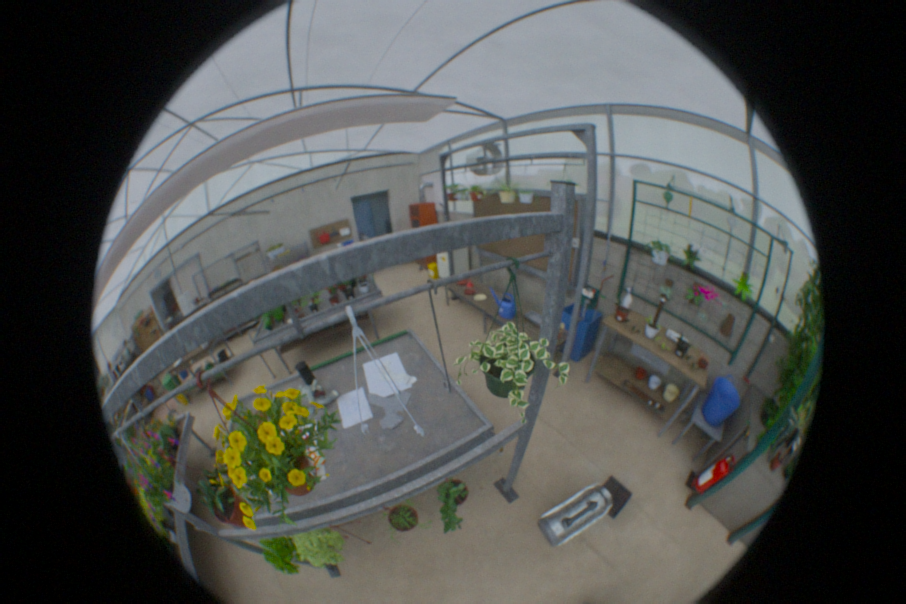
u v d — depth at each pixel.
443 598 0.719
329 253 0.247
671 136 0.867
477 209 3.558
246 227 3.376
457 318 3.565
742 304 0.812
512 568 0.898
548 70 0.994
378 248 0.270
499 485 1.485
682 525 0.646
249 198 3.110
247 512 0.173
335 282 0.259
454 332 3.262
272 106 1.134
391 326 3.523
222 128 0.915
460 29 0.598
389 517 0.755
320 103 0.927
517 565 0.913
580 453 1.600
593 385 2.205
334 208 4.447
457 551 1.057
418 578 0.861
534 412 0.788
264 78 0.549
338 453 1.086
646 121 0.986
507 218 0.351
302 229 4.246
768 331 0.551
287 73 0.667
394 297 0.324
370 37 0.586
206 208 2.472
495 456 1.716
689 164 0.878
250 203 3.183
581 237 2.223
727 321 0.989
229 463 0.177
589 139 1.107
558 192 0.399
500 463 1.655
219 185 2.454
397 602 0.660
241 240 3.423
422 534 1.177
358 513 0.544
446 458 1.114
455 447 1.098
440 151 4.016
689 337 1.447
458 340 3.101
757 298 0.639
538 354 0.523
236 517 0.236
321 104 0.943
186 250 2.432
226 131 1.050
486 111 2.194
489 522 1.239
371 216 8.727
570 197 0.398
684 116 0.593
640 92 0.730
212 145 0.549
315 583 0.637
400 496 0.607
